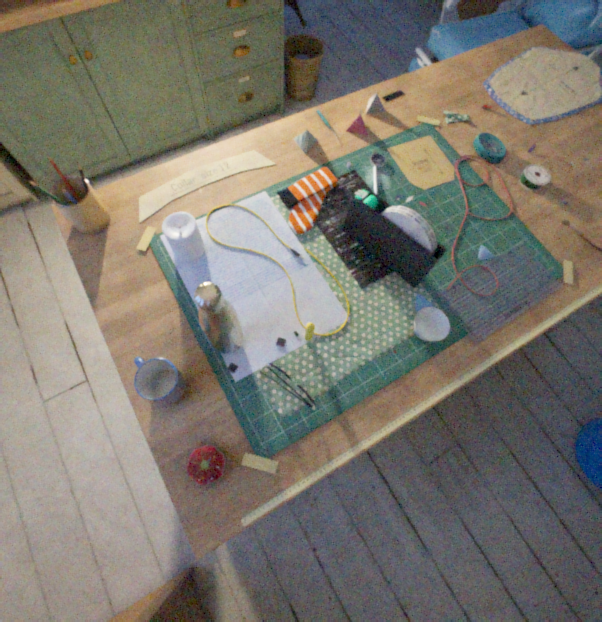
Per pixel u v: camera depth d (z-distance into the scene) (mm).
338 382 793
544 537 1525
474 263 926
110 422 1596
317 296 866
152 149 2053
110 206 931
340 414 771
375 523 1510
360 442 752
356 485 1560
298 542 1468
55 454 1535
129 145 1957
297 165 1016
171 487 701
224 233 915
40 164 1797
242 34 1773
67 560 1399
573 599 1448
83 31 1437
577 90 1202
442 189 1010
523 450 1653
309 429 753
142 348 799
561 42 1304
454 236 953
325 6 2811
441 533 1509
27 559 1393
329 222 942
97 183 2065
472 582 1450
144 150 2031
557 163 1078
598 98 1194
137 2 1449
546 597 1445
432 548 1487
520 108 1152
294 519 1498
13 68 1424
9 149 1657
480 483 1590
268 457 729
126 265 871
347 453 743
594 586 1468
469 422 1686
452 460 1620
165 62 1704
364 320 850
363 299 870
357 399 782
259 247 906
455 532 1514
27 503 1462
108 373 1674
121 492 1497
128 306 833
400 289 886
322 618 1379
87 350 1708
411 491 1563
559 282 924
